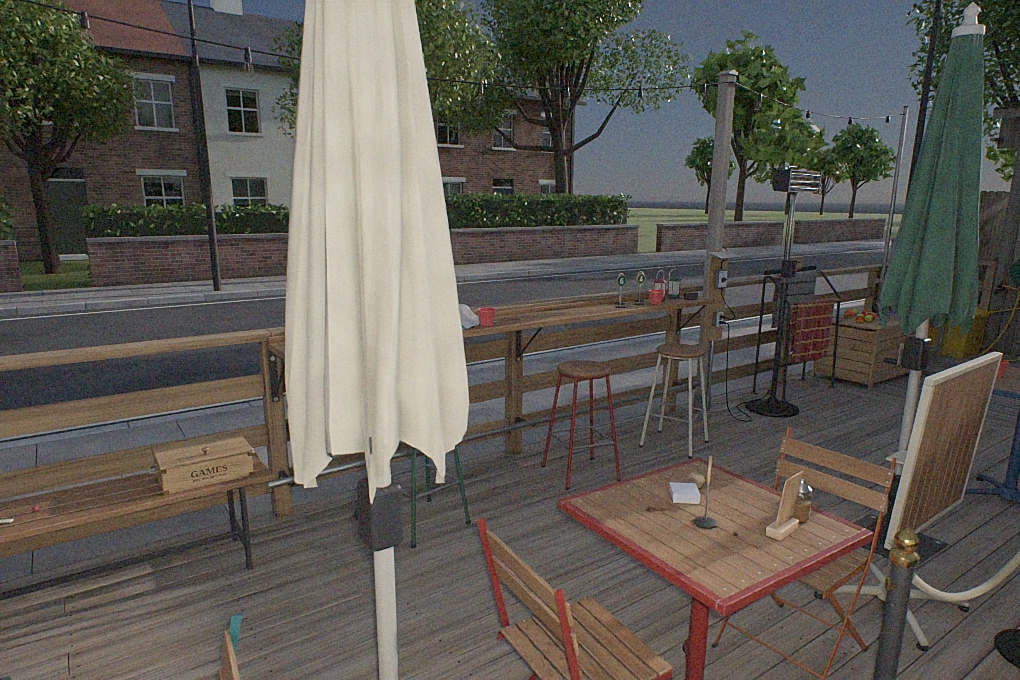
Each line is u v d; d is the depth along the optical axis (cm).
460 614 276.9
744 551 189.1
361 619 273.3
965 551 329.4
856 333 609.3
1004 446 470.4
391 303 125.5
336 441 127.1
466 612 278.3
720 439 480.2
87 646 255.9
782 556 186.5
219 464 295.4
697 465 249.7
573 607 207.4
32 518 263.4
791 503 198.9
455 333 142.6
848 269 659.0
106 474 309.4
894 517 246.5
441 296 140.4
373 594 290.4
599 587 296.8
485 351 423.0
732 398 579.1
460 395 144.3
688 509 214.4
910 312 302.6
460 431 145.5
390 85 122.2
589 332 473.2
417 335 131.9
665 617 277.0
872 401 573.7
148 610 278.2
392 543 152.7
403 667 245.6
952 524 356.7
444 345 141.7
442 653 253.3
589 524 207.0
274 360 340.9
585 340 472.4
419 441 134.2
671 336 524.6
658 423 513.4
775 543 193.6
